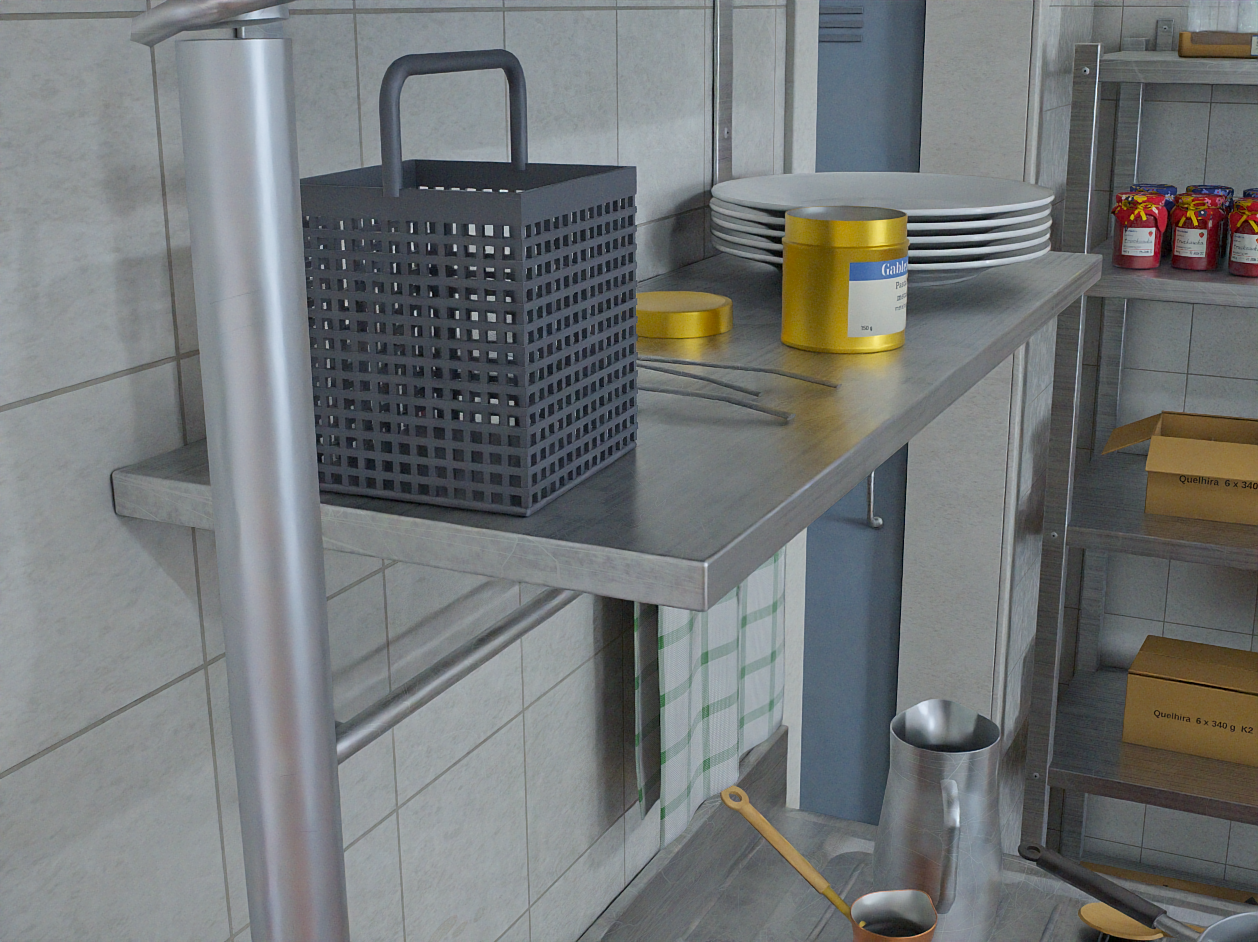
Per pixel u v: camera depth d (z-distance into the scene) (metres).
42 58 0.623
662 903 1.285
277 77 0.218
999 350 0.957
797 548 1.503
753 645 1.296
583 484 0.660
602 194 0.648
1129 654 2.845
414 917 0.962
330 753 0.250
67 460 0.661
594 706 1.159
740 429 0.743
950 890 1.244
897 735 1.332
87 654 0.685
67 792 0.683
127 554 0.700
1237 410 2.655
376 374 0.626
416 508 0.630
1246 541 2.298
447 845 0.988
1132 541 2.336
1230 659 2.569
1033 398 2.499
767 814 1.500
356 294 0.620
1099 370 2.739
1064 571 2.404
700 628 1.192
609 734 1.189
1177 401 2.694
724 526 0.605
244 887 0.805
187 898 0.765
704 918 1.361
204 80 0.215
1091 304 2.716
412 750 0.937
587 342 0.650
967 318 1.002
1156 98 2.584
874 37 2.318
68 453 0.661
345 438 0.640
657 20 1.121
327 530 0.638
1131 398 2.727
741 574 0.600
